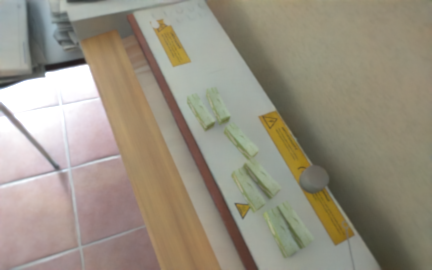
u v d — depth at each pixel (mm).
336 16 564
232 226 552
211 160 613
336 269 536
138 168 638
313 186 571
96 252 1356
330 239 561
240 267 550
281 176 614
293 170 624
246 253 531
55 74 1817
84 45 793
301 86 736
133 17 795
